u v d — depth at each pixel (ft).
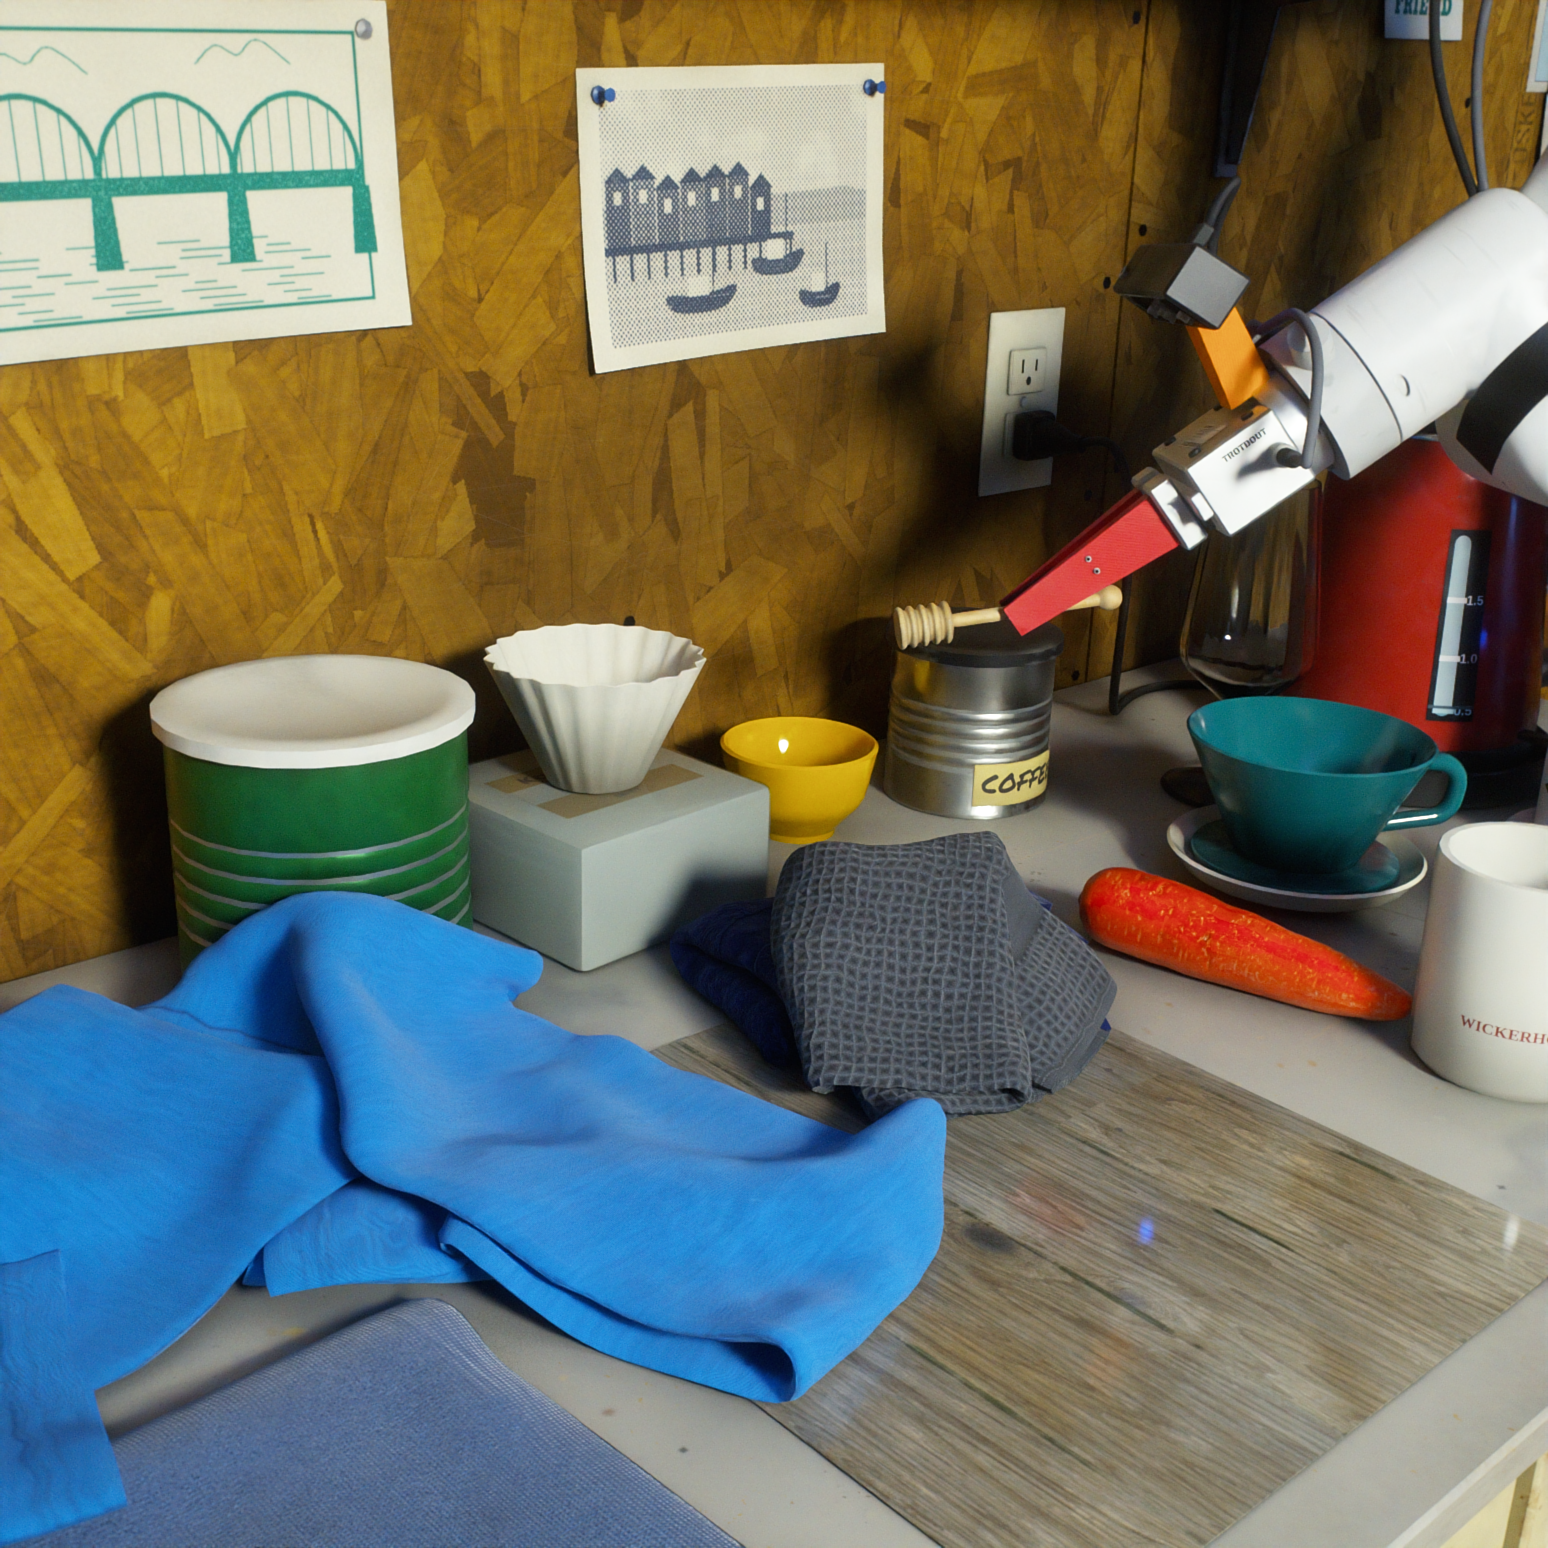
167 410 2.696
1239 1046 2.683
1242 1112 2.500
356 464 2.926
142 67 2.535
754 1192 2.120
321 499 2.902
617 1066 2.517
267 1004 2.485
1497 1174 2.383
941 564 3.911
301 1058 2.312
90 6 2.469
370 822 2.515
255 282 2.724
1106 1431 1.895
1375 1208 2.293
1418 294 2.754
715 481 3.431
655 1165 2.169
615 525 3.303
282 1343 1.990
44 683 2.687
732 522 3.486
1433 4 2.772
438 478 3.033
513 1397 1.882
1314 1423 1.917
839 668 3.791
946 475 3.845
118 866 2.845
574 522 3.241
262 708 2.597
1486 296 2.735
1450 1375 2.003
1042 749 3.518
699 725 3.575
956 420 3.819
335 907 2.431
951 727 3.431
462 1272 2.069
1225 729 3.299
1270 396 2.831
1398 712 3.598
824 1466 1.840
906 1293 2.051
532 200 3.006
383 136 2.795
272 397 2.800
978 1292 2.107
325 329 2.812
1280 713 3.337
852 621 3.778
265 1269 2.023
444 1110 2.320
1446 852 2.565
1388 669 3.590
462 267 2.954
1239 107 4.101
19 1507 1.650
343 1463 1.791
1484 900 2.487
